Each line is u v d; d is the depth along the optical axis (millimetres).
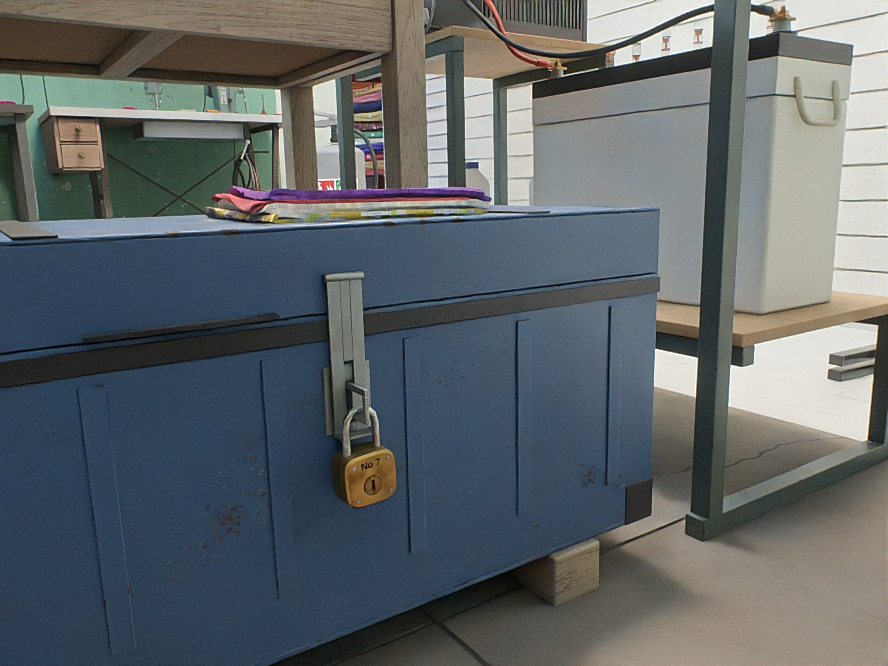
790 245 1047
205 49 1202
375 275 622
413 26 1159
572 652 724
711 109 857
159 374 533
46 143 2685
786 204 1026
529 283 721
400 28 1147
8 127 2677
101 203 2944
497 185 1942
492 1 1473
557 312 748
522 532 767
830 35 2204
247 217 656
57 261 485
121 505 532
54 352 492
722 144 851
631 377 828
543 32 1543
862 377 1698
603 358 797
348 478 594
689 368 1817
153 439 538
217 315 551
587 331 777
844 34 2170
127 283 512
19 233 505
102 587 532
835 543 928
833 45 1032
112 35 1081
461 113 1387
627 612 789
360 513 650
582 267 758
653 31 1026
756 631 750
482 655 722
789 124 1001
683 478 1142
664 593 824
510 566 765
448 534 711
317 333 597
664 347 1027
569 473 794
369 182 5787
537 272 724
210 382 556
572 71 1660
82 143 2494
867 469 1161
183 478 555
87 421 508
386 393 646
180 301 534
